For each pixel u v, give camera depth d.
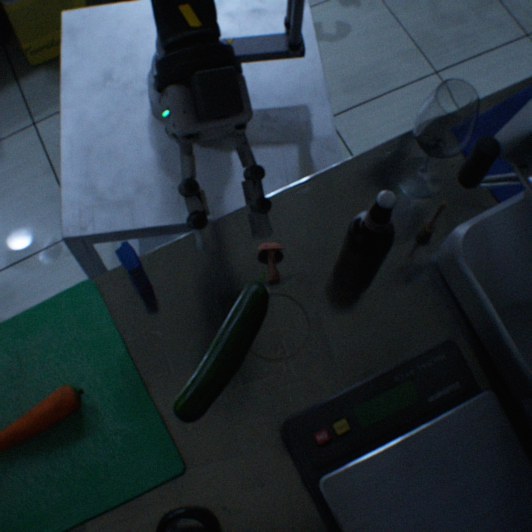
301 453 0.861
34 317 0.944
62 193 1.111
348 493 0.793
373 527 0.779
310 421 0.874
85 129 1.152
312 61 1.204
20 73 2.103
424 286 0.985
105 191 1.113
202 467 0.896
